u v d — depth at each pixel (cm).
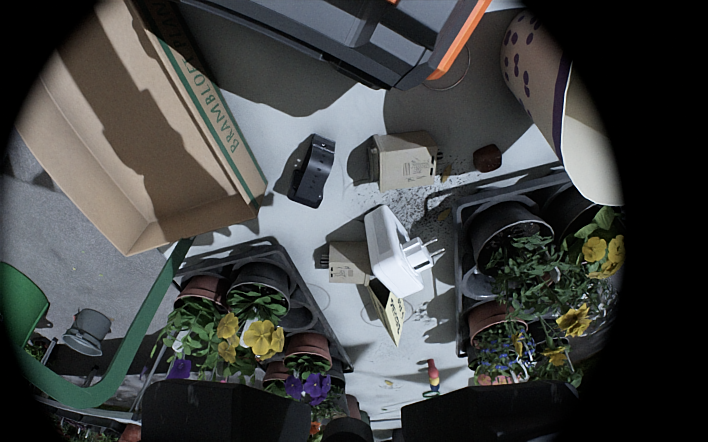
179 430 7.0
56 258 159.5
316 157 27.4
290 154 33.1
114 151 33.3
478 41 23.7
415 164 28.1
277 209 38.5
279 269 40.2
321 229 40.4
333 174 34.4
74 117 30.3
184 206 38.6
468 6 11.5
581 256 27.0
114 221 35.2
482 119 28.6
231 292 36.7
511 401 5.8
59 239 147.5
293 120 30.4
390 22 11.4
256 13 12.6
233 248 44.1
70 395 16.9
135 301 182.8
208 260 45.2
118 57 25.9
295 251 43.7
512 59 21.0
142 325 24.7
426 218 37.9
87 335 182.3
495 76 25.6
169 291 171.5
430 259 30.8
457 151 31.3
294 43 14.1
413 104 28.3
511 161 31.4
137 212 39.2
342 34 12.8
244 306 37.8
